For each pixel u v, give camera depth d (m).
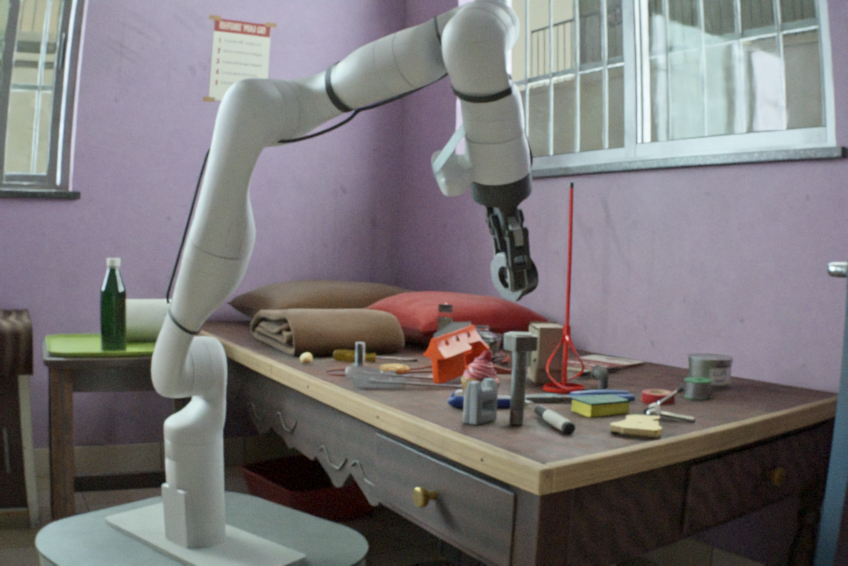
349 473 1.404
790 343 1.488
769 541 1.501
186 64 2.437
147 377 1.706
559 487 0.920
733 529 1.591
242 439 2.606
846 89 1.351
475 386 1.134
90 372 1.639
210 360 1.112
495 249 1.000
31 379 2.222
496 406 1.168
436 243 2.678
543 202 2.192
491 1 0.795
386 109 2.846
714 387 1.432
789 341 1.490
